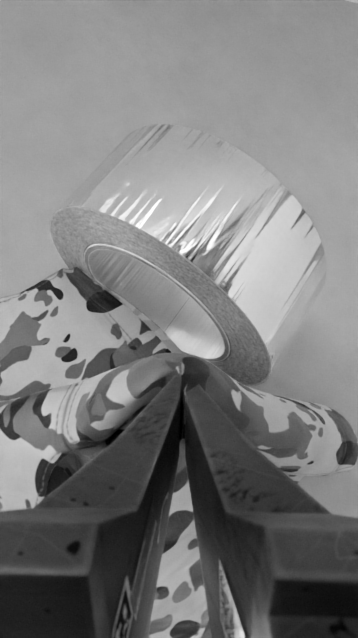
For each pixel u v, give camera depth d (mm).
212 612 87
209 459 84
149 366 134
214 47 339
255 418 145
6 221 273
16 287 263
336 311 298
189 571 173
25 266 267
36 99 299
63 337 255
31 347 252
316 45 359
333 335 293
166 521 103
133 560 70
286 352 284
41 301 255
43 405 185
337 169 330
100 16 327
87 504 71
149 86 318
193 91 324
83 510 67
